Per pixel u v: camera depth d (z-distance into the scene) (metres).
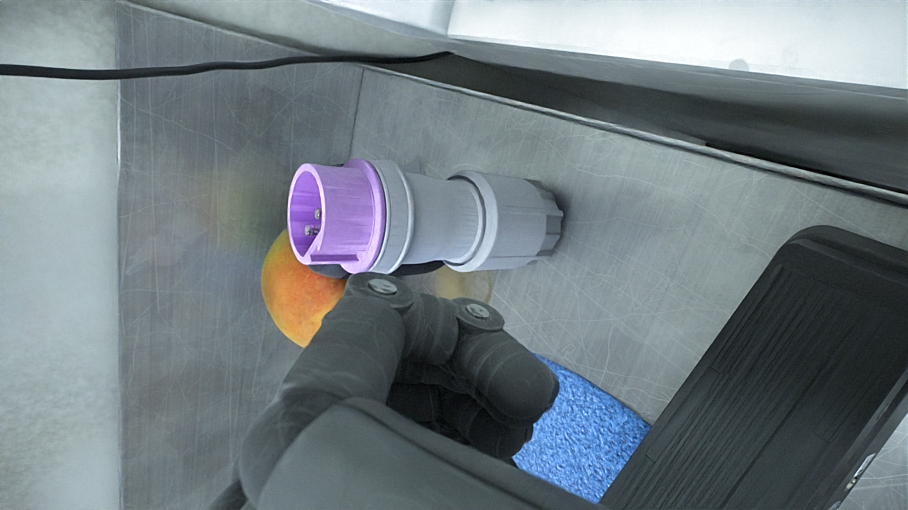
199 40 0.398
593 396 0.275
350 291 0.084
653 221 0.245
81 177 0.406
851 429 0.148
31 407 0.461
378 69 0.447
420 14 0.366
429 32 0.384
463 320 0.088
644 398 0.251
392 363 0.073
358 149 0.510
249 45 0.422
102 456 0.526
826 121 0.292
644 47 0.246
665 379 0.241
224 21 0.419
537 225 0.262
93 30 0.370
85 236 0.426
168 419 0.534
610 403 0.266
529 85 0.667
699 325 0.227
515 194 0.256
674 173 0.235
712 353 0.181
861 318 0.149
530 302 0.315
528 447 0.318
